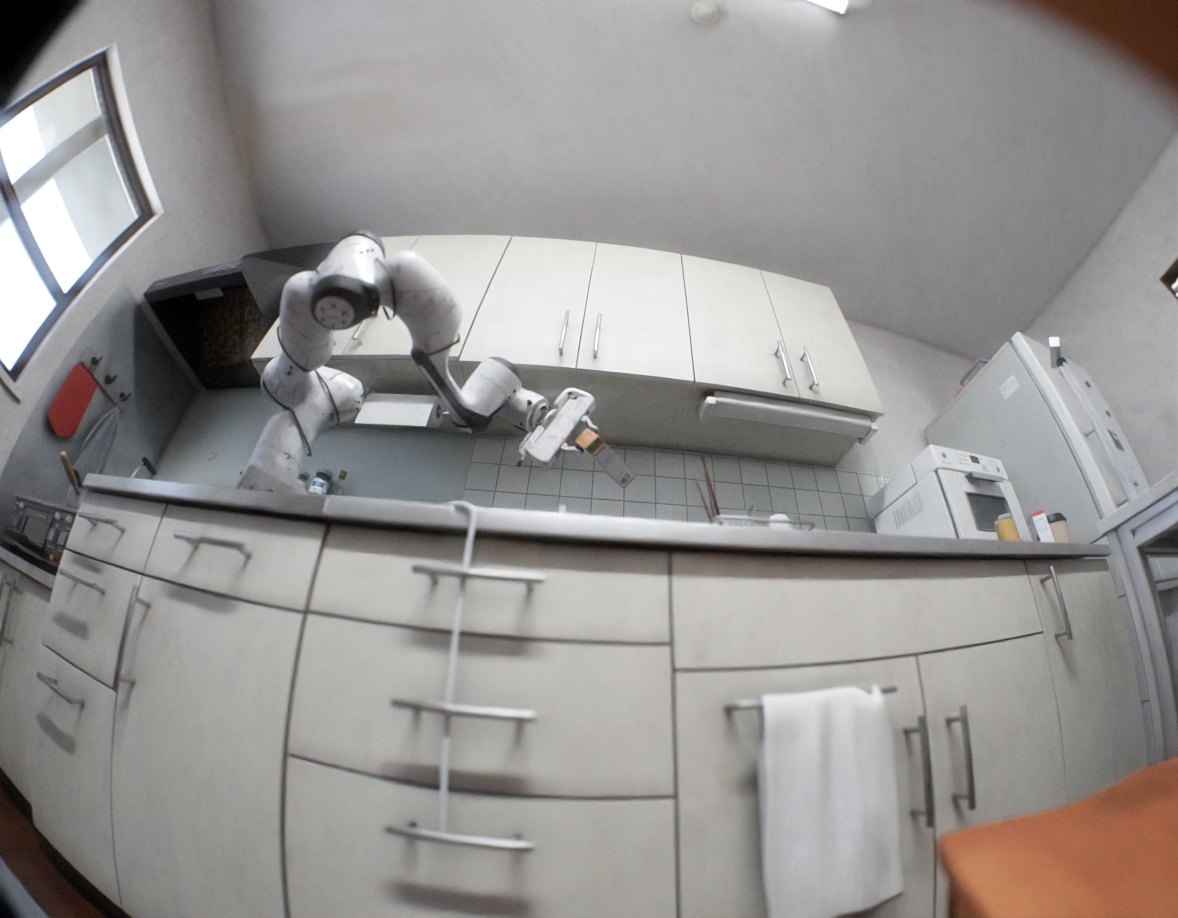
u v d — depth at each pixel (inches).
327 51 29.76
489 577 19.50
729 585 23.44
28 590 10.35
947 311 79.83
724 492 56.19
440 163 52.82
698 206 64.08
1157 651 14.01
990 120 41.14
